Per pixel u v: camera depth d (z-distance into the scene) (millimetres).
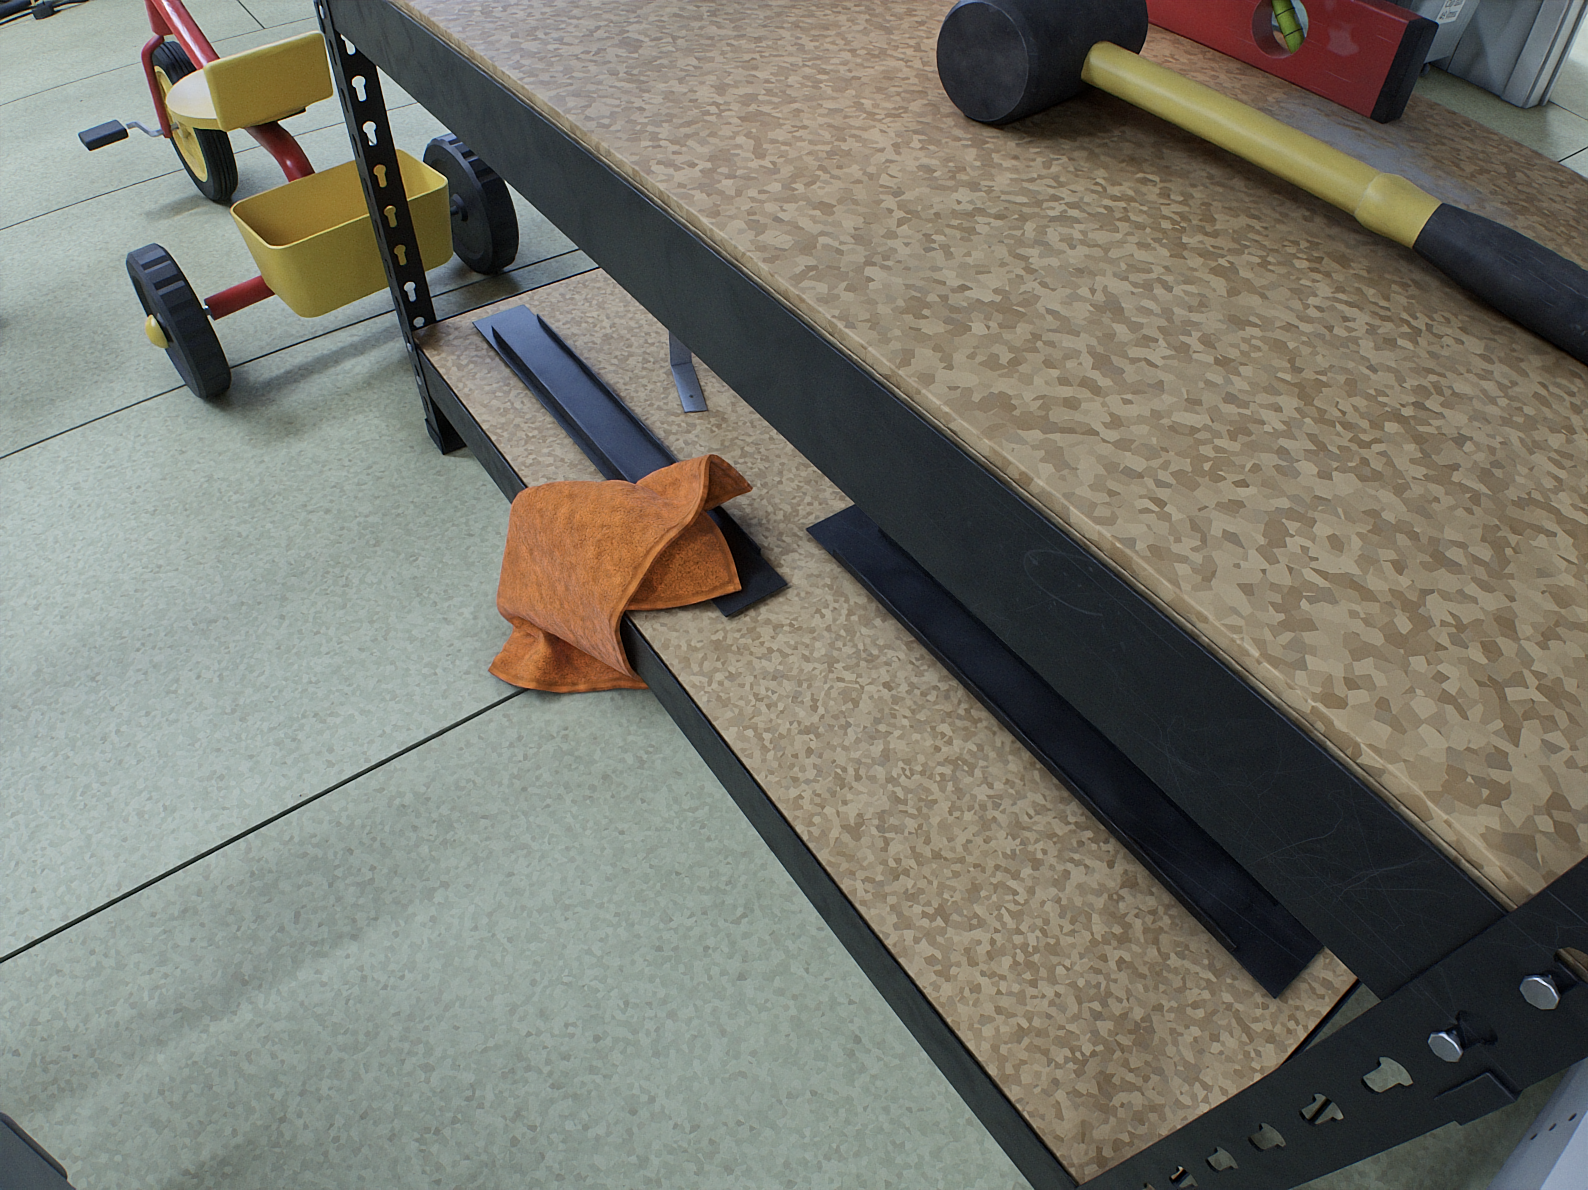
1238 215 378
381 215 810
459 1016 613
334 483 940
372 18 577
